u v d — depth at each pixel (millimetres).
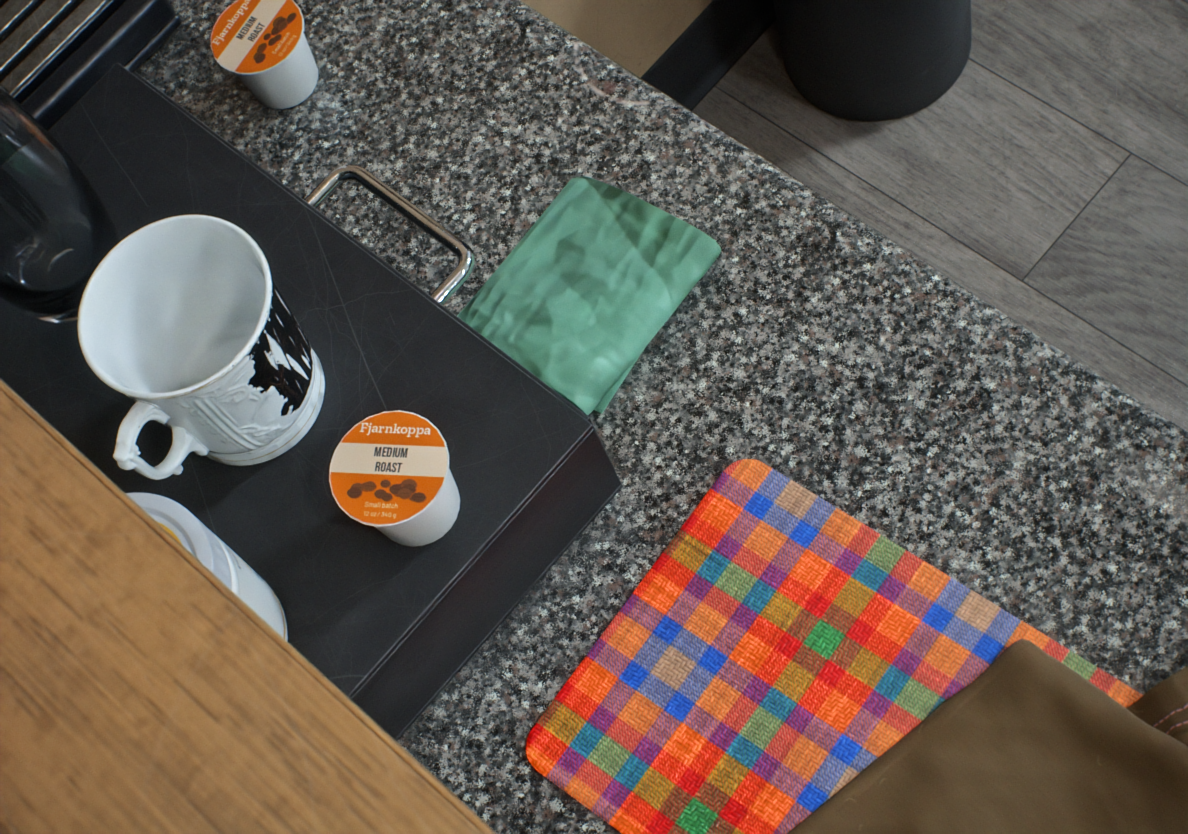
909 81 1907
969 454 841
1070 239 1868
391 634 782
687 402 881
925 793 776
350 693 775
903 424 853
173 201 897
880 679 806
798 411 867
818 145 1972
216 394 757
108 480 366
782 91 2009
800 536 839
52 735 346
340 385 836
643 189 933
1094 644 795
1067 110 1927
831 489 848
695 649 828
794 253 900
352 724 334
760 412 871
